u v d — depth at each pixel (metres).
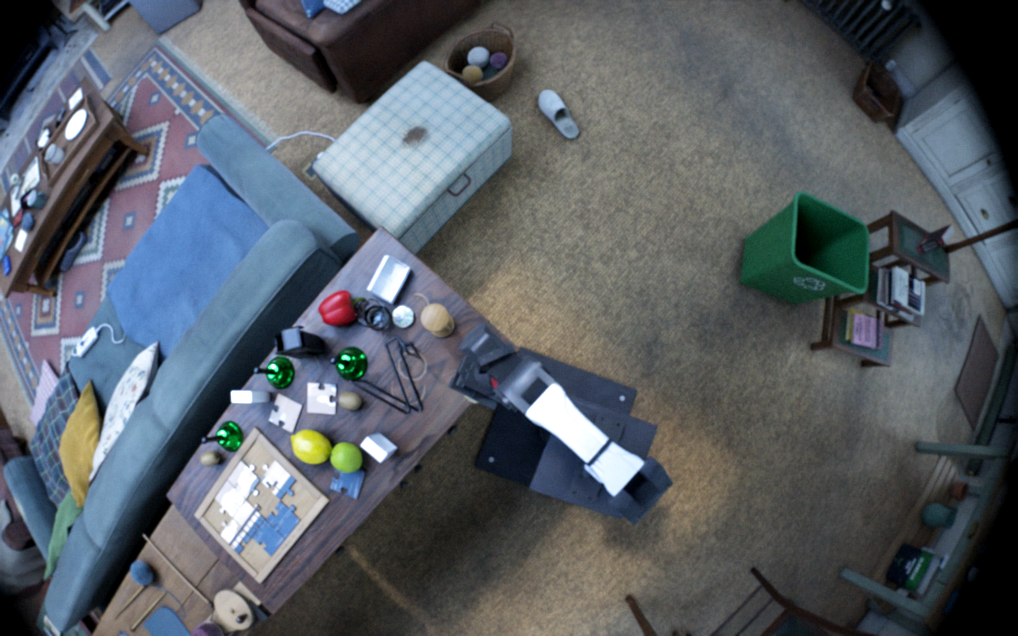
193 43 2.199
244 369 1.296
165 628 1.126
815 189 1.982
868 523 1.797
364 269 1.140
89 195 1.968
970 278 1.898
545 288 1.971
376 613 1.851
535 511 1.881
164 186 2.088
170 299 1.558
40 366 2.020
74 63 2.274
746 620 1.782
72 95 1.718
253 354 1.278
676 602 1.813
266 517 1.082
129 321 1.558
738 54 2.072
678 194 1.996
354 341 1.123
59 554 1.192
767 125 2.023
